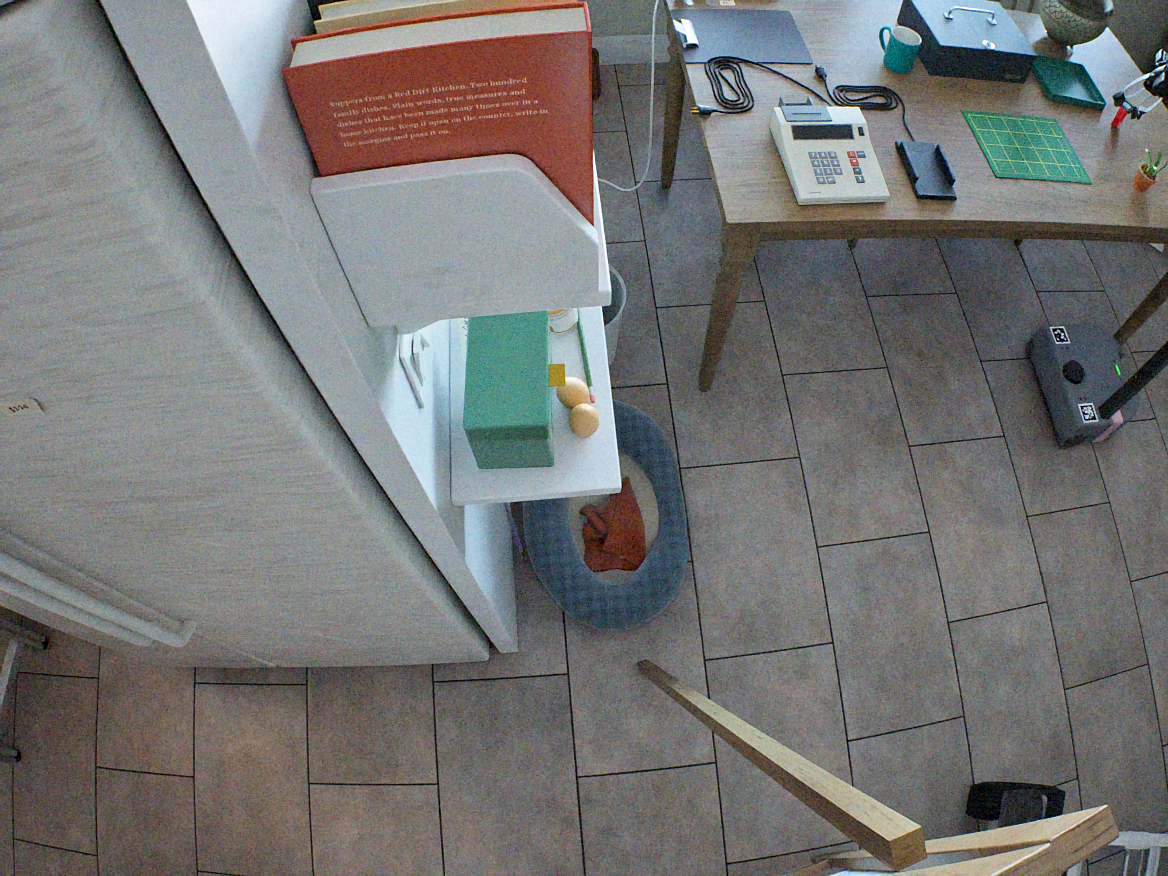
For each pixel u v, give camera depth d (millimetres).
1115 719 1672
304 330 551
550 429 961
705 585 1893
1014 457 2020
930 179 1476
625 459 1982
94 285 413
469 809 1663
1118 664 1738
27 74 267
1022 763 1648
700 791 1674
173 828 1612
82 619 990
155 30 301
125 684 1775
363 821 1645
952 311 2238
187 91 340
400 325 753
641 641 1836
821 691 1767
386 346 713
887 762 1680
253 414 584
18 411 535
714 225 2383
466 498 1024
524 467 1038
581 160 516
